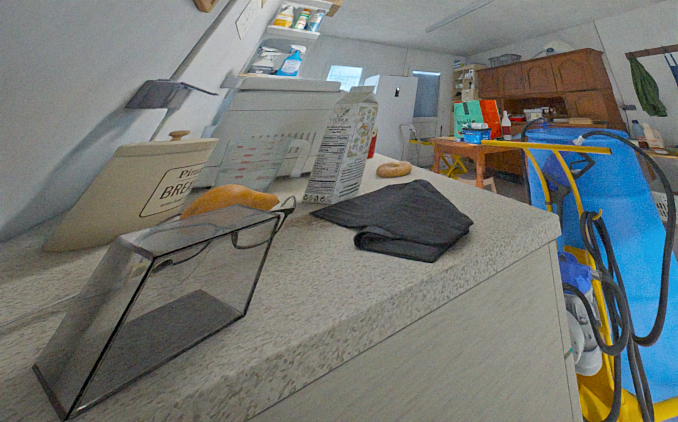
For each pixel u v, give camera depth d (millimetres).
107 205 299
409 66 4254
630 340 603
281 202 413
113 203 302
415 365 188
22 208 308
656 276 753
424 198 365
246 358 150
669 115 2255
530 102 3479
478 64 4433
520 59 3969
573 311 638
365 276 223
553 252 313
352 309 186
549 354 252
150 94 446
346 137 456
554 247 317
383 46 4136
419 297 208
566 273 687
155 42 421
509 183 2764
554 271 301
